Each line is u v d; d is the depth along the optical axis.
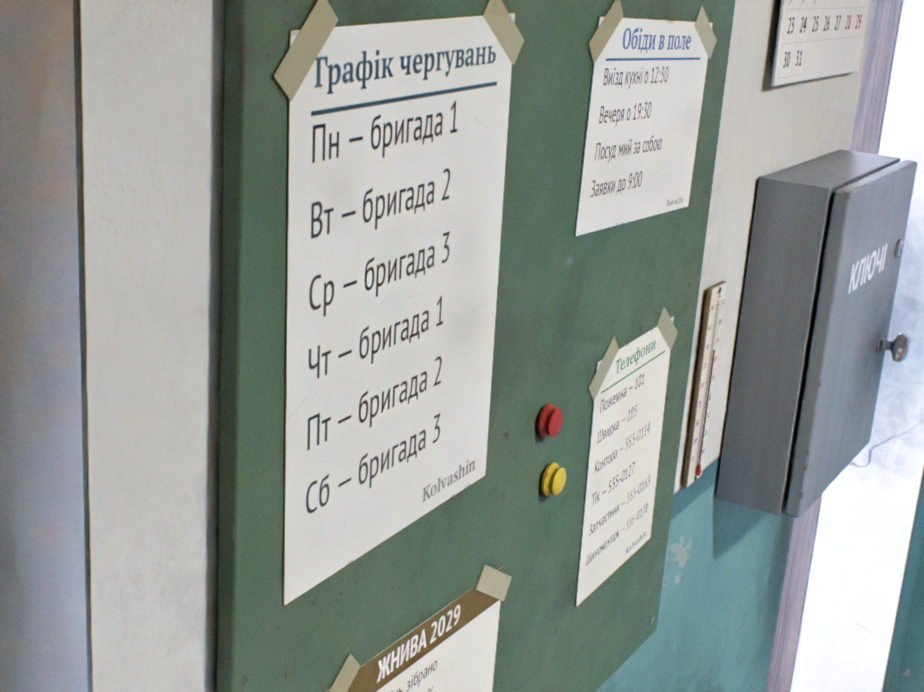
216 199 0.599
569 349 0.938
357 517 0.734
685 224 1.087
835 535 2.680
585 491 1.022
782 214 1.263
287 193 0.619
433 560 0.826
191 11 0.559
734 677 1.610
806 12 1.263
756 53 1.196
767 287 1.287
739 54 1.158
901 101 2.422
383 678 0.800
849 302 1.314
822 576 2.715
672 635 1.349
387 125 0.677
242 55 0.573
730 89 1.157
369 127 0.664
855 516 2.649
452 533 0.841
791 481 1.321
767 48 1.220
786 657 2.795
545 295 0.885
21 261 0.557
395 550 0.782
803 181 1.260
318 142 0.630
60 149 0.530
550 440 0.943
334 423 0.694
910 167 1.426
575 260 0.915
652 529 1.179
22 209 0.549
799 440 1.307
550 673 1.040
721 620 1.501
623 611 1.159
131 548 0.600
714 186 1.174
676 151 1.032
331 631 0.738
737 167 1.217
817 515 2.686
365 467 0.730
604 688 1.202
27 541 0.598
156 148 0.558
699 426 1.253
